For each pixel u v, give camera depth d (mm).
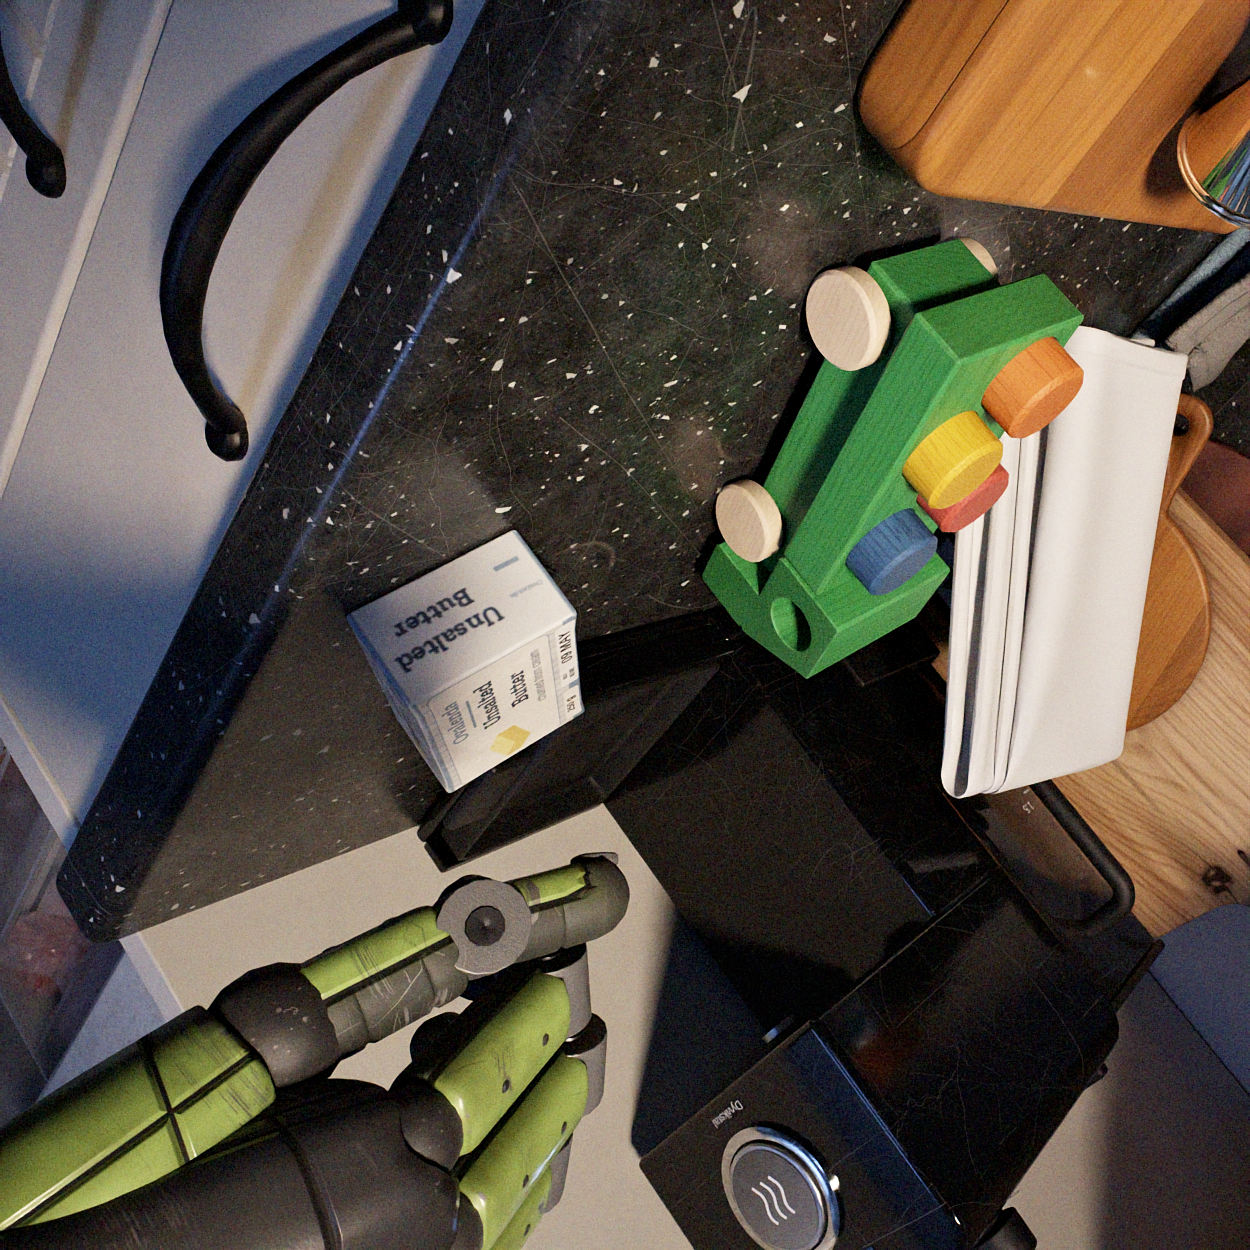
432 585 385
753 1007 620
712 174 320
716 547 508
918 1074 475
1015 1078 510
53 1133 162
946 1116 470
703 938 630
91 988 822
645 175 302
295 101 296
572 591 476
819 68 314
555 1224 499
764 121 317
